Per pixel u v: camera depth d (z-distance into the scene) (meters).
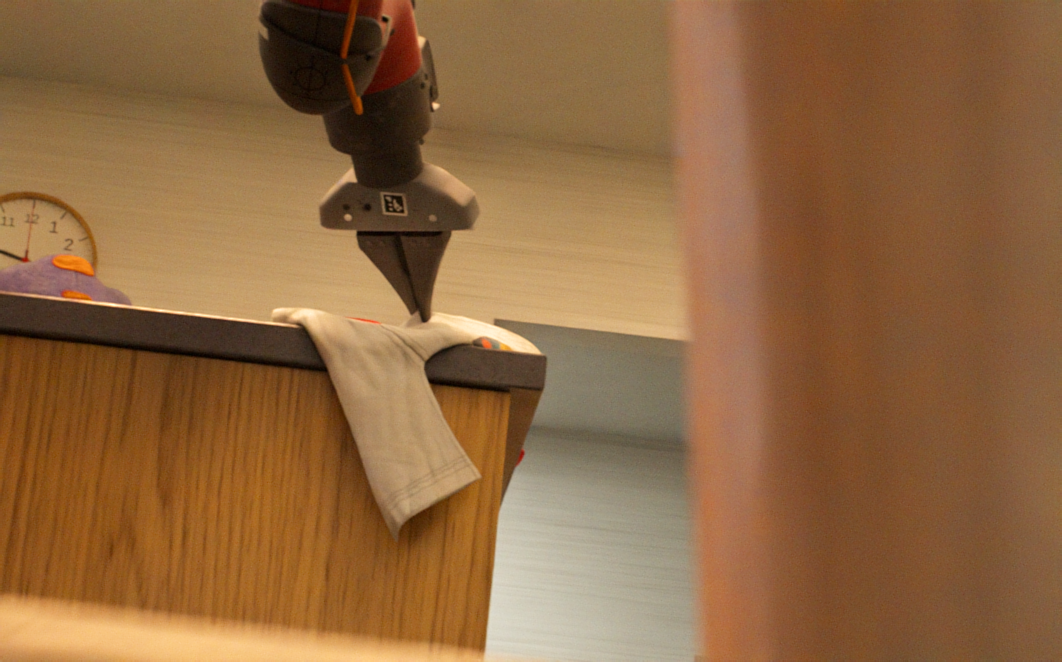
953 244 0.078
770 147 0.083
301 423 2.334
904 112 0.080
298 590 2.296
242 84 6.611
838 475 0.080
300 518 2.312
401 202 2.347
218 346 2.335
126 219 6.609
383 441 2.302
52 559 2.282
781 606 0.080
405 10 2.263
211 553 2.297
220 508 2.308
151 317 2.336
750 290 0.084
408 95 2.290
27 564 2.279
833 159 0.081
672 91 6.447
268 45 2.134
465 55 6.361
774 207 0.083
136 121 6.679
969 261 0.078
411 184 2.337
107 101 6.685
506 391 2.363
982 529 0.076
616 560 8.749
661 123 6.617
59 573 2.280
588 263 6.695
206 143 6.681
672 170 6.782
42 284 2.514
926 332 0.078
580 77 6.419
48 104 6.668
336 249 6.641
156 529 2.298
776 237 0.082
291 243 6.634
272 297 6.593
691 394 0.091
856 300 0.080
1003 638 0.075
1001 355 0.077
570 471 8.813
